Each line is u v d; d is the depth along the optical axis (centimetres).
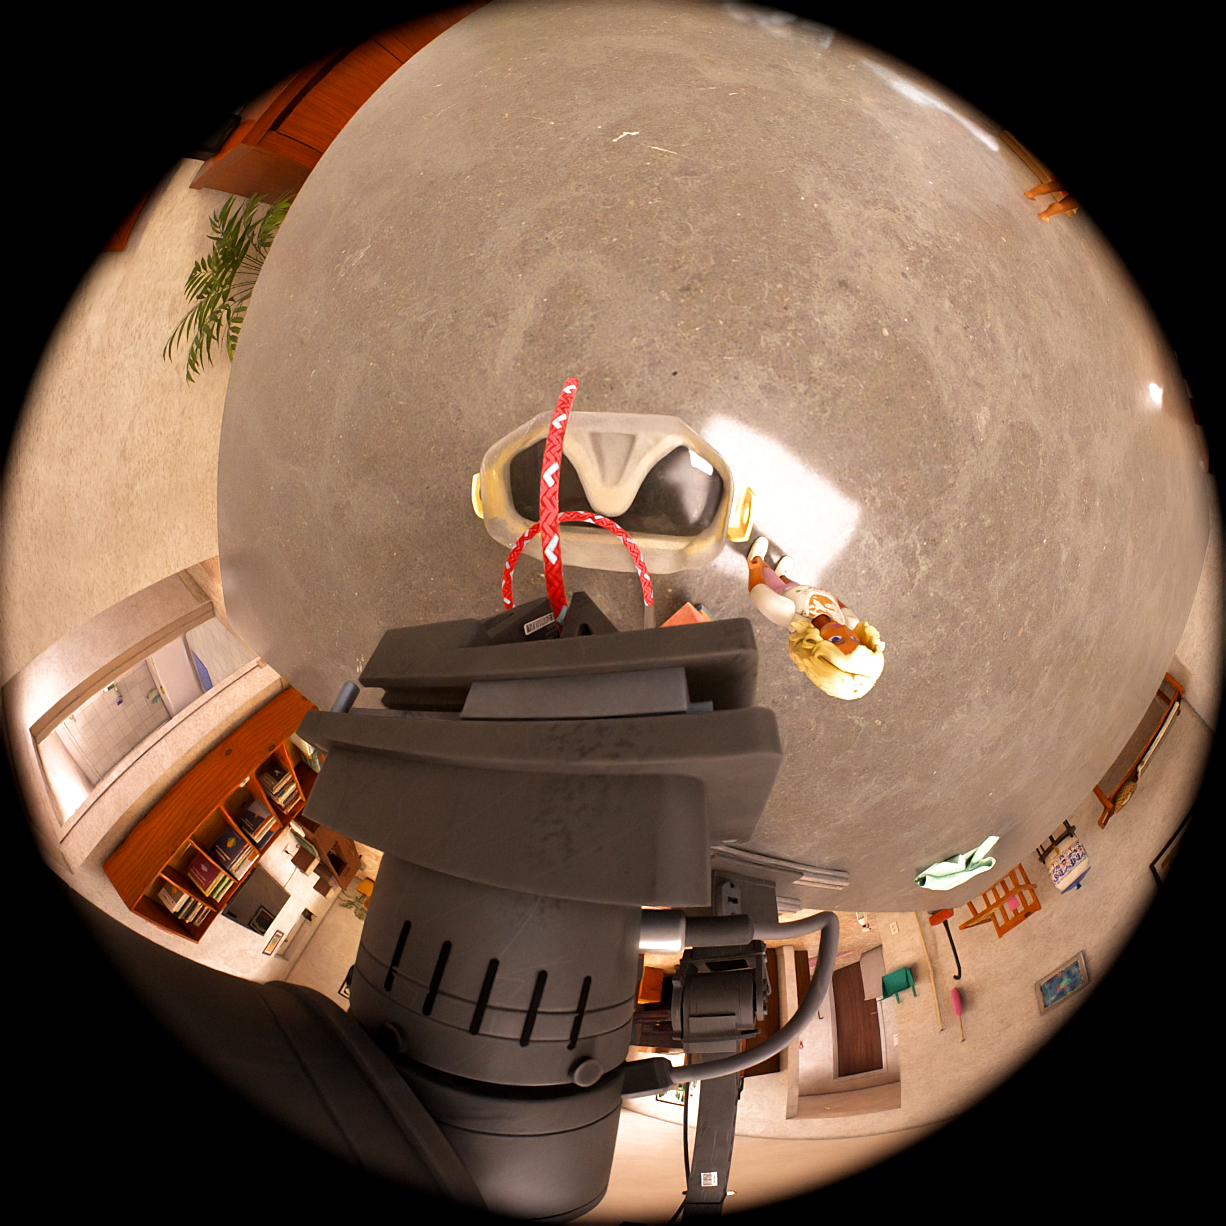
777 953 242.2
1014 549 17.1
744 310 16.0
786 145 8.9
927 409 15.6
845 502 19.5
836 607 13.4
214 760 110.7
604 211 14.2
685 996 19.9
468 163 12.3
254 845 134.1
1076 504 13.2
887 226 10.4
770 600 13.9
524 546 20.0
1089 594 15.2
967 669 21.7
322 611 30.6
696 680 5.9
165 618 138.0
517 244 15.8
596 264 16.1
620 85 7.4
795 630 12.7
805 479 19.5
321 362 20.4
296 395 21.8
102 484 31.0
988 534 17.4
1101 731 19.0
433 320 18.6
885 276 12.5
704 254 14.8
